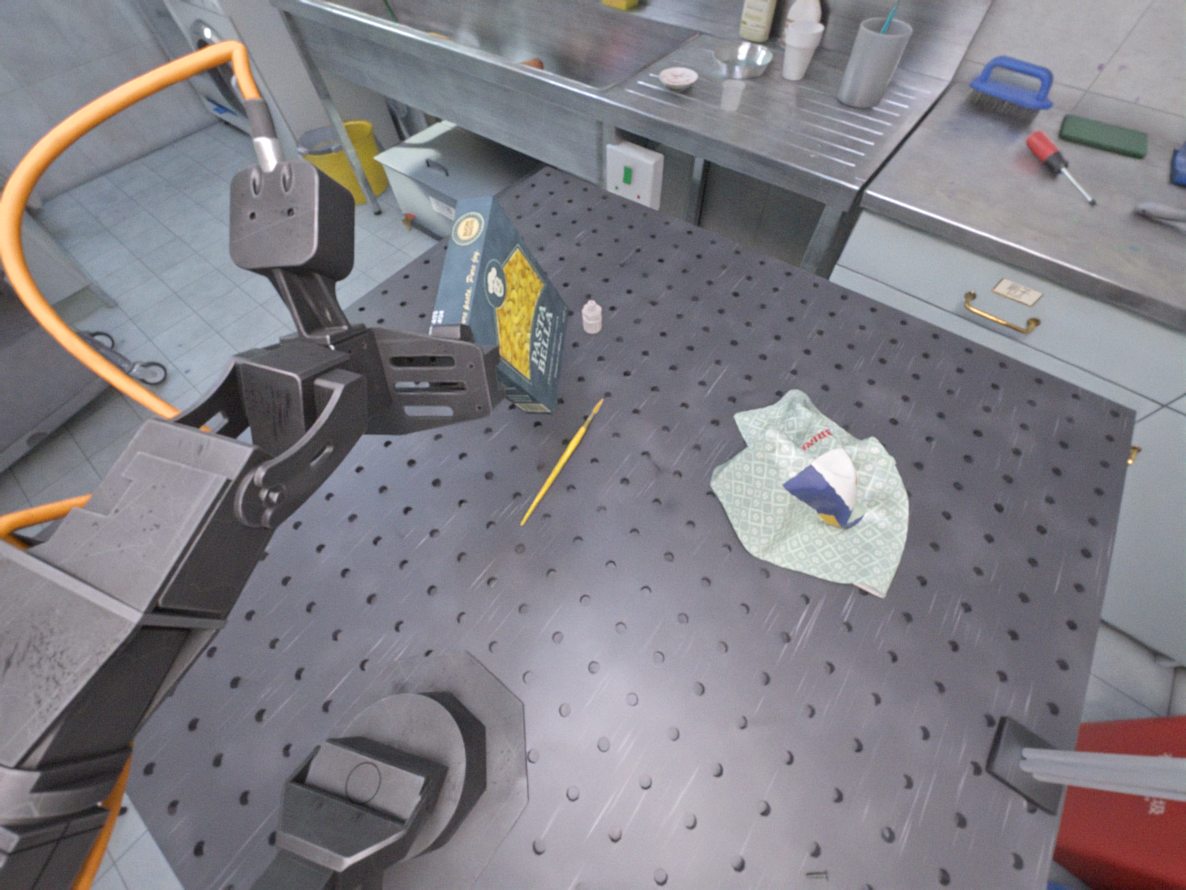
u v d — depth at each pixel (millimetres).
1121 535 974
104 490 157
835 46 1131
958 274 839
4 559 143
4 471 1566
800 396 638
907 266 887
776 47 1159
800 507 540
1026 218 774
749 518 555
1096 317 749
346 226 217
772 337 750
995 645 506
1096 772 367
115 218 2344
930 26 1000
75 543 147
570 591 550
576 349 748
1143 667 1163
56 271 1791
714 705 485
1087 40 883
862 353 728
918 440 644
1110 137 890
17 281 171
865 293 978
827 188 864
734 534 581
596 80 1510
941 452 633
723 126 967
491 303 390
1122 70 880
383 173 2355
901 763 453
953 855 415
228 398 205
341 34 1508
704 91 1052
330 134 2195
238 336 1870
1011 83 992
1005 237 749
